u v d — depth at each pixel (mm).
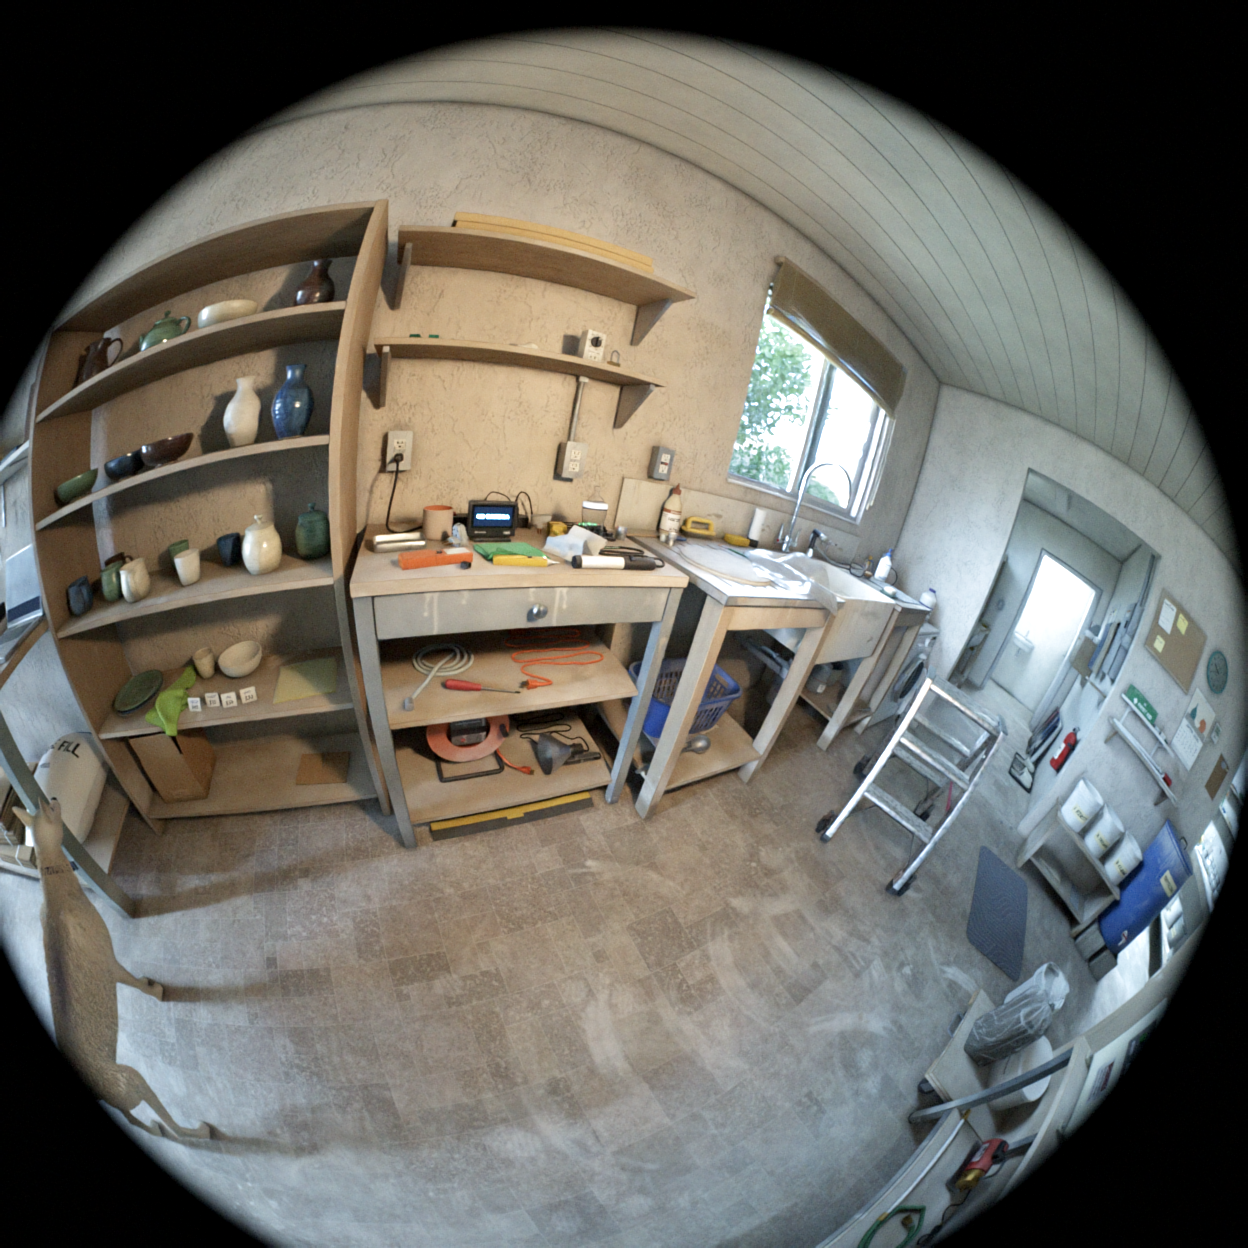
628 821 1441
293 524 908
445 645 1225
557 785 1375
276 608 1011
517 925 1032
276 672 985
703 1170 441
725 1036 802
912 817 1237
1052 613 3119
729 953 1037
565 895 1148
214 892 759
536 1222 282
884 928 1104
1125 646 898
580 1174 432
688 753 1545
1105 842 775
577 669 1265
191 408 521
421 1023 716
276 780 1080
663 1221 298
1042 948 827
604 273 696
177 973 476
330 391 746
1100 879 841
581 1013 837
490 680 1134
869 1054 688
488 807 1238
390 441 887
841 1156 391
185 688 781
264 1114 295
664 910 1152
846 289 1040
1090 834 910
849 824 1565
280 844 1005
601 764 1500
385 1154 361
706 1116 590
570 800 1455
